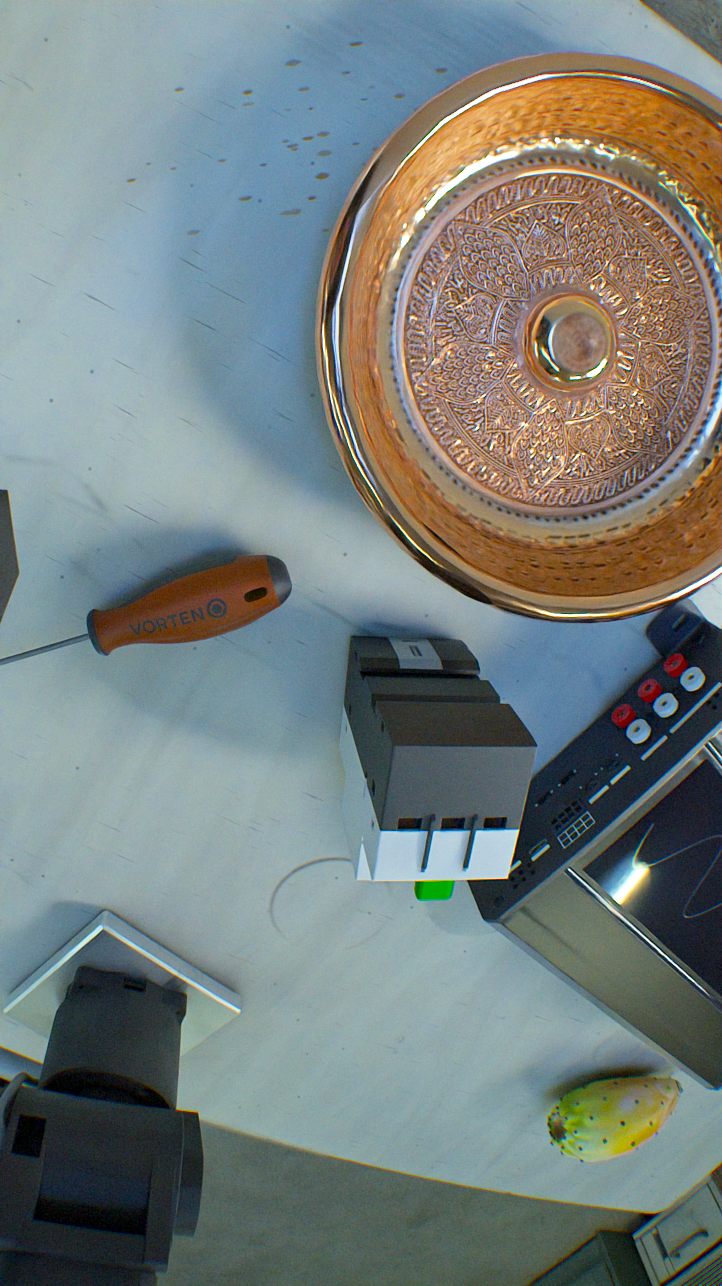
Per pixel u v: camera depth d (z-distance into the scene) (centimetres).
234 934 35.2
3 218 26.7
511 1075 38.9
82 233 27.0
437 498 29.1
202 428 29.0
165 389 28.6
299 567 30.5
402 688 26.6
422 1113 39.5
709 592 31.4
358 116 26.2
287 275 27.7
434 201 26.7
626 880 28.4
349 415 24.9
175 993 34.2
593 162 26.4
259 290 27.8
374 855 23.6
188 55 25.4
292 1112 39.0
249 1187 162.3
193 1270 174.1
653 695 30.0
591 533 30.0
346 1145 40.0
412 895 34.9
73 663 31.3
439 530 27.0
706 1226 154.7
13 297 27.5
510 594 26.7
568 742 33.0
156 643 29.2
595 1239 176.5
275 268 27.6
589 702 32.5
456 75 25.8
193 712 32.0
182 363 28.4
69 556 30.1
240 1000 35.6
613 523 30.0
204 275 27.6
